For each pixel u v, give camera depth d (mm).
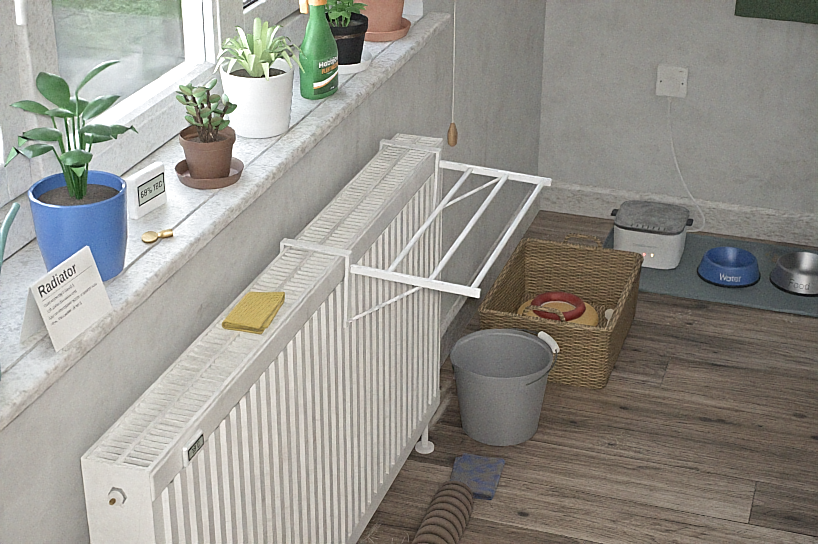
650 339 3562
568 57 4079
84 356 1787
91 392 1817
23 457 1681
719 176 4084
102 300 1735
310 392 2206
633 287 3532
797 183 4018
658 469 3040
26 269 1850
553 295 3665
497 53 3582
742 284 3812
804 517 2885
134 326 1905
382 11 2749
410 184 2554
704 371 3418
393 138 2726
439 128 3176
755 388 3346
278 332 2038
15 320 1722
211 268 2115
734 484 2990
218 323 2052
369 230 2368
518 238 4065
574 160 4208
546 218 4237
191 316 2072
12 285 1808
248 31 2538
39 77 1773
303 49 2423
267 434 2054
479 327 3616
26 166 1914
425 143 2705
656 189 4163
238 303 2074
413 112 2972
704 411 3253
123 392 1902
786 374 3406
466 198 3495
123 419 1811
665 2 3922
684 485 2986
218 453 1891
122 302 1768
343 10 2570
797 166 3997
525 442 3134
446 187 3304
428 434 3162
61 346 1659
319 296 2181
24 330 1663
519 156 3992
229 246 2166
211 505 1893
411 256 2627
